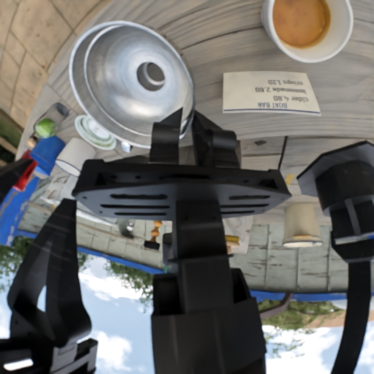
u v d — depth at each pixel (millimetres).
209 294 56
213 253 67
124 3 74
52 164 295
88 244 1849
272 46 97
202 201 81
